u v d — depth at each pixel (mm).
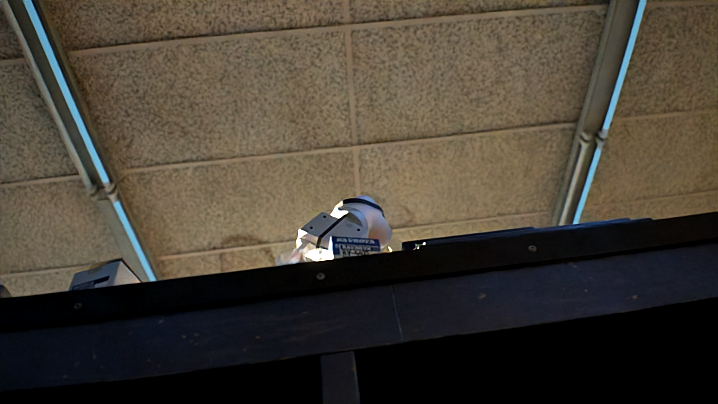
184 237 2821
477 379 870
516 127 2648
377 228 1084
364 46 2244
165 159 2481
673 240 706
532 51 2372
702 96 2674
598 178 2960
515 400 941
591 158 2778
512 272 681
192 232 2805
